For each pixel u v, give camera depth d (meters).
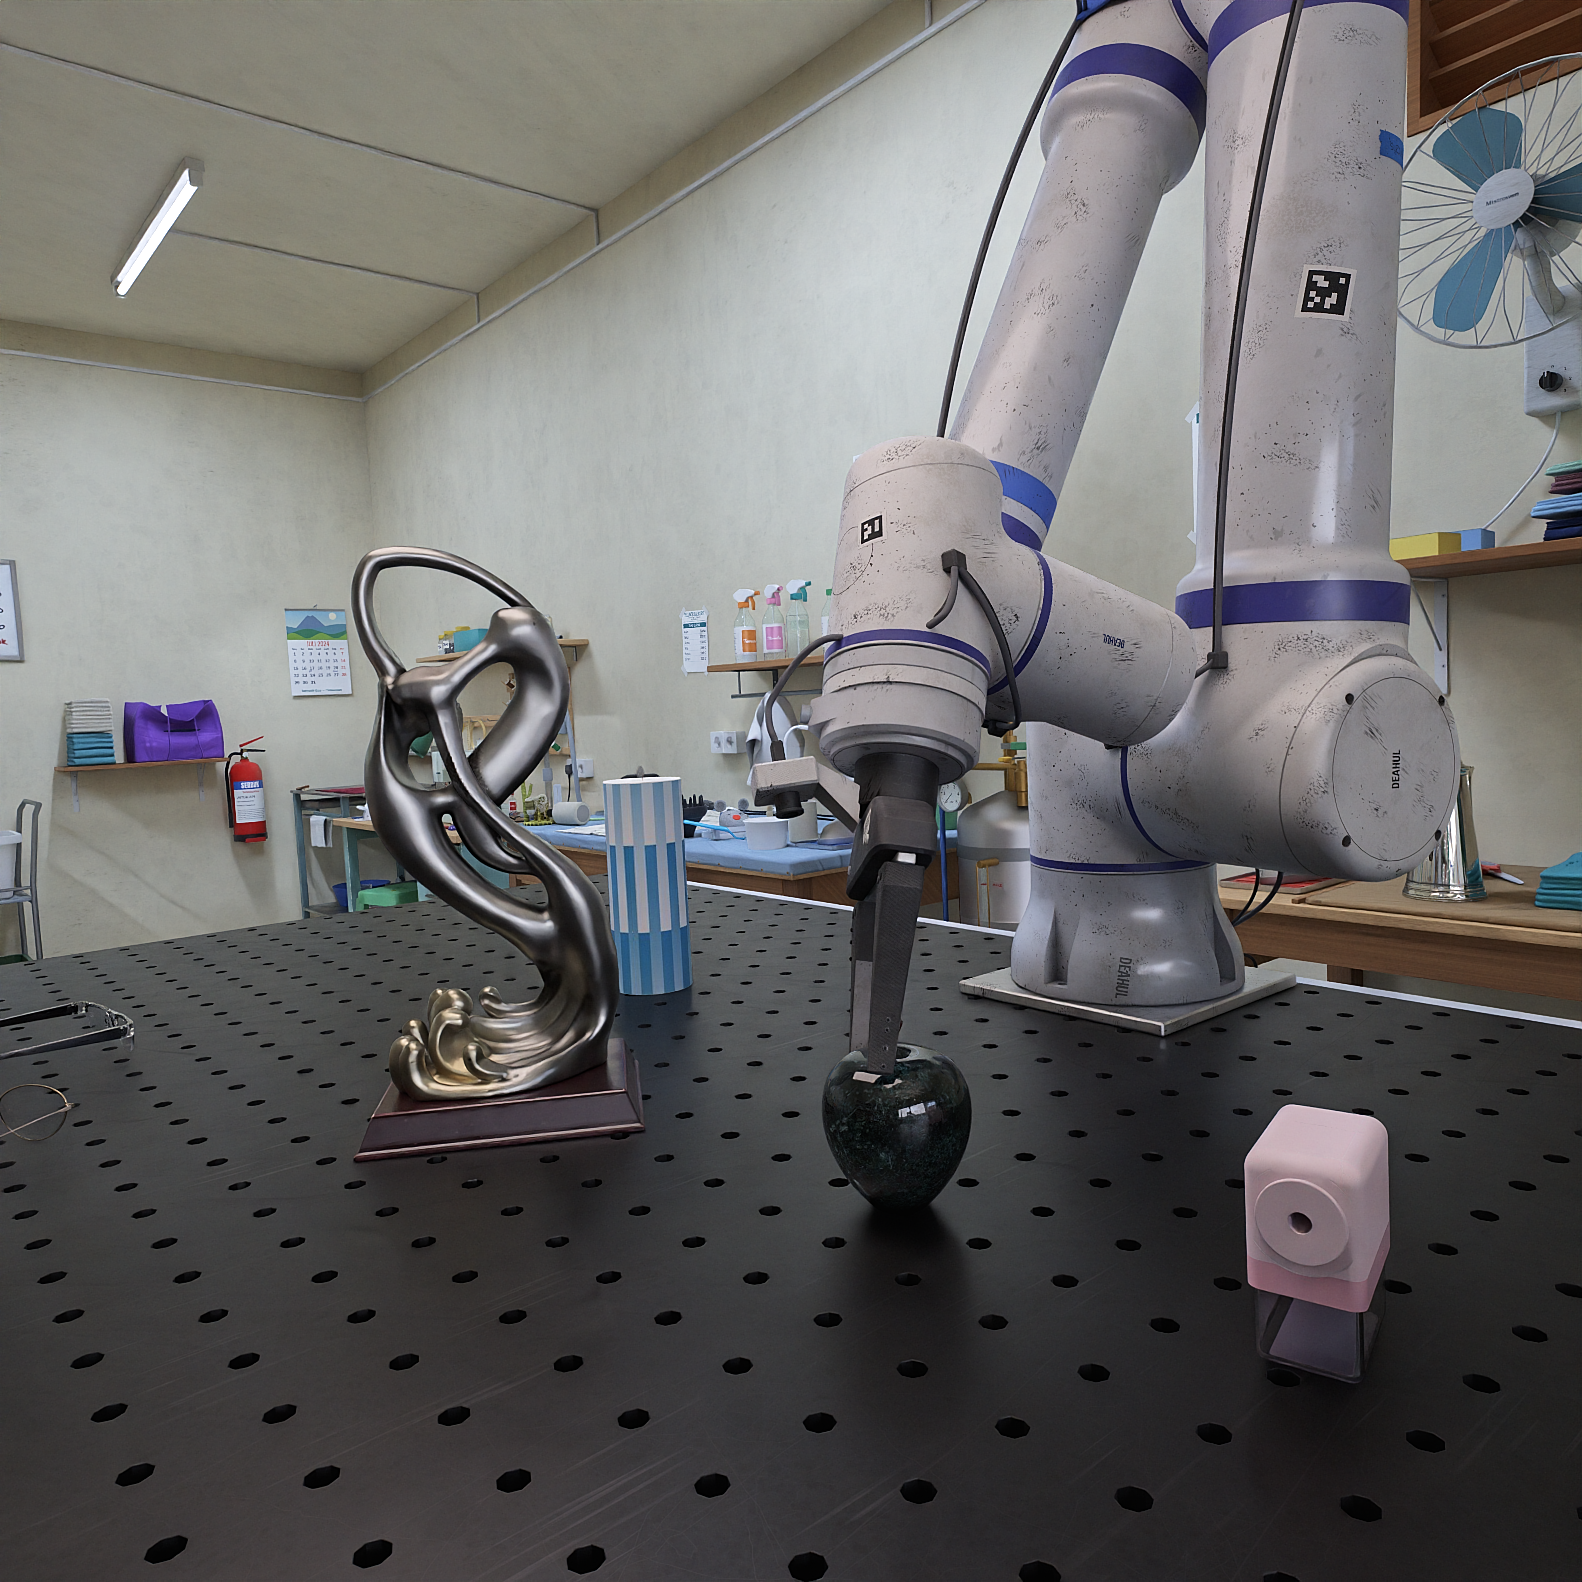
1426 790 0.803
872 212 3.189
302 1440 0.444
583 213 4.261
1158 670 0.739
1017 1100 0.768
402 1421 0.452
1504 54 2.061
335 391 6.000
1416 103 2.128
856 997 0.670
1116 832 0.947
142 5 2.959
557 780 4.834
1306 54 0.784
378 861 6.198
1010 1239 0.575
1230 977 0.969
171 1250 0.611
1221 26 0.830
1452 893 1.762
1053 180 0.913
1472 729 2.143
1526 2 2.025
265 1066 0.931
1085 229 0.887
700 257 3.793
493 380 4.968
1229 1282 0.530
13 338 5.123
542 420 4.676
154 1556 0.393
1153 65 0.889
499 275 4.819
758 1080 0.834
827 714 0.664
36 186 3.895
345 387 6.032
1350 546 0.795
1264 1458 0.407
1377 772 0.779
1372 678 0.773
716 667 3.580
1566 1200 0.593
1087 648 0.713
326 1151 0.739
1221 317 0.831
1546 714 2.051
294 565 5.888
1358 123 0.782
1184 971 0.937
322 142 3.670
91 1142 0.782
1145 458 2.608
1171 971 0.936
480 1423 0.448
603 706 4.501
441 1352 0.499
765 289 3.558
